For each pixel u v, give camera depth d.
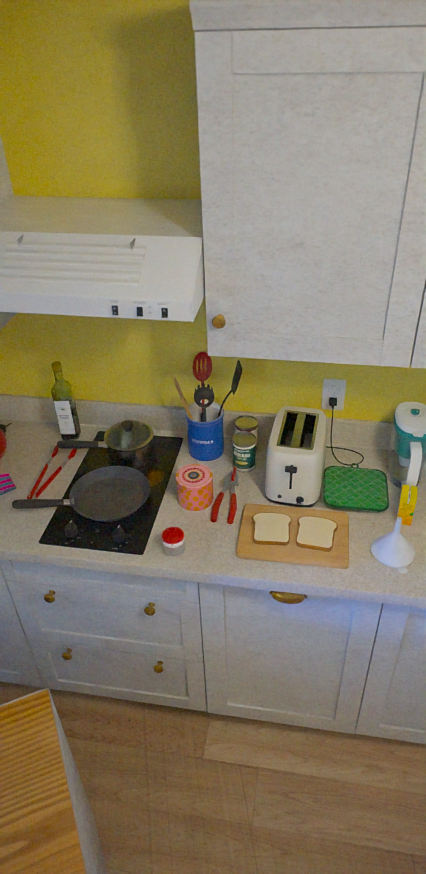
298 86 1.157
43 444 2.061
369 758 2.072
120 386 2.042
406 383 1.856
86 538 1.695
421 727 1.946
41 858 1.185
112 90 1.502
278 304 1.432
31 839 1.212
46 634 1.969
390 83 1.130
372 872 1.807
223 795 1.989
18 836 1.217
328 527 1.671
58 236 1.427
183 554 1.646
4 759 1.340
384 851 1.850
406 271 1.327
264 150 1.235
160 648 1.908
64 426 2.035
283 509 1.751
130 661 1.983
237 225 1.336
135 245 1.390
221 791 1.999
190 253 1.365
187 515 1.767
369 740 2.121
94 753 2.109
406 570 1.578
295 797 1.979
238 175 1.272
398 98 1.142
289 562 1.607
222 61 1.146
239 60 1.141
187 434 1.955
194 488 1.725
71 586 1.789
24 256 1.414
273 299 1.426
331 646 1.765
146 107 1.512
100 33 1.433
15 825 1.233
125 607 1.821
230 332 1.488
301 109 1.180
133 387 2.036
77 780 1.635
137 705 2.246
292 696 1.959
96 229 1.445
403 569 1.581
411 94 1.135
